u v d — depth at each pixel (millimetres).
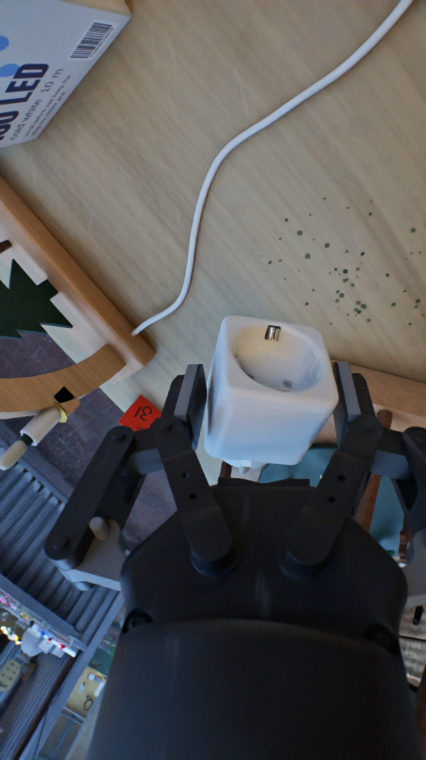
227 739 54
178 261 307
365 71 182
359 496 128
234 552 106
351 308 272
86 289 348
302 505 118
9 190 322
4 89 196
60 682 2702
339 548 105
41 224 335
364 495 228
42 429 298
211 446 178
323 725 56
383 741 58
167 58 215
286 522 114
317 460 304
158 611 96
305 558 96
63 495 3302
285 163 230
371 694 63
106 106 248
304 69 192
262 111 215
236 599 97
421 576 100
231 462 202
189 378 176
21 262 347
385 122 193
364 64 180
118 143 263
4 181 321
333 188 228
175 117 237
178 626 73
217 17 191
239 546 109
